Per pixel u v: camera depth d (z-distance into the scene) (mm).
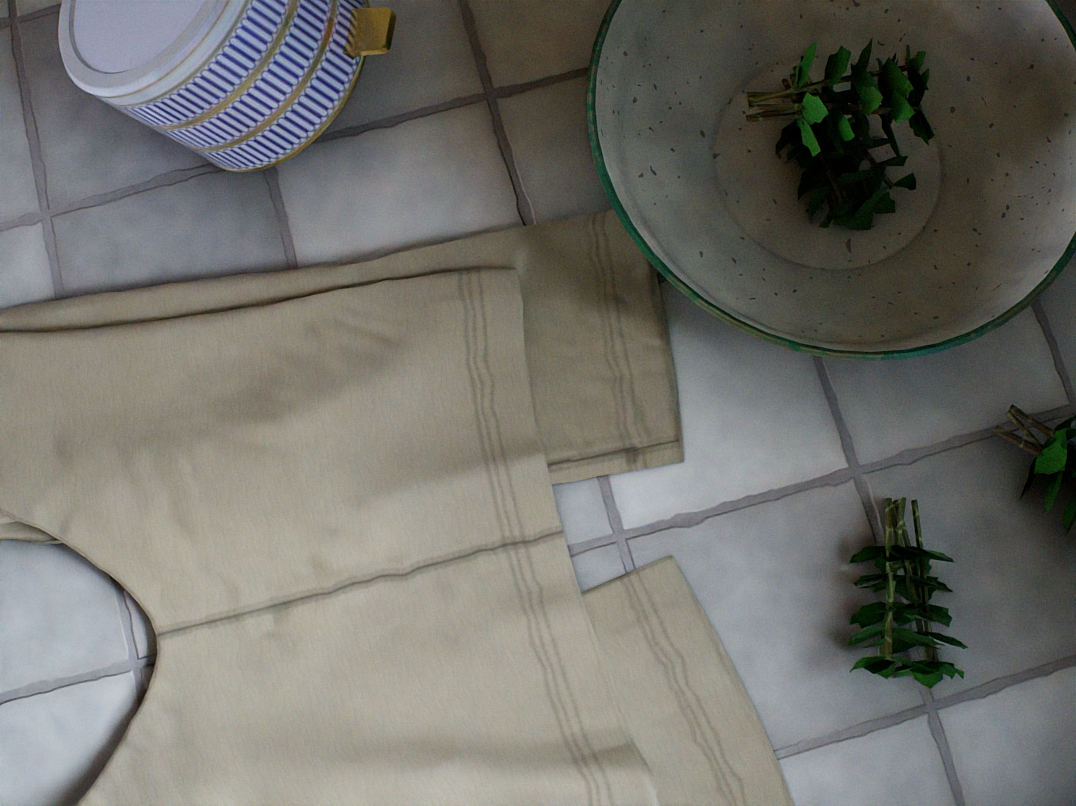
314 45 596
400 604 616
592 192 665
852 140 645
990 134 652
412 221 661
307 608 615
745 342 647
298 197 664
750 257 643
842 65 606
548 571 619
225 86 579
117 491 615
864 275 644
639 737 602
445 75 679
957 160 657
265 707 603
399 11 688
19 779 598
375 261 646
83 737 603
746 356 646
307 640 612
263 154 621
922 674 580
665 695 606
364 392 626
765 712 607
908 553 604
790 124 654
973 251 637
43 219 661
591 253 653
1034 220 628
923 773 601
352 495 614
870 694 609
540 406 637
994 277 624
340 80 612
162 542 612
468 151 669
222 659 608
